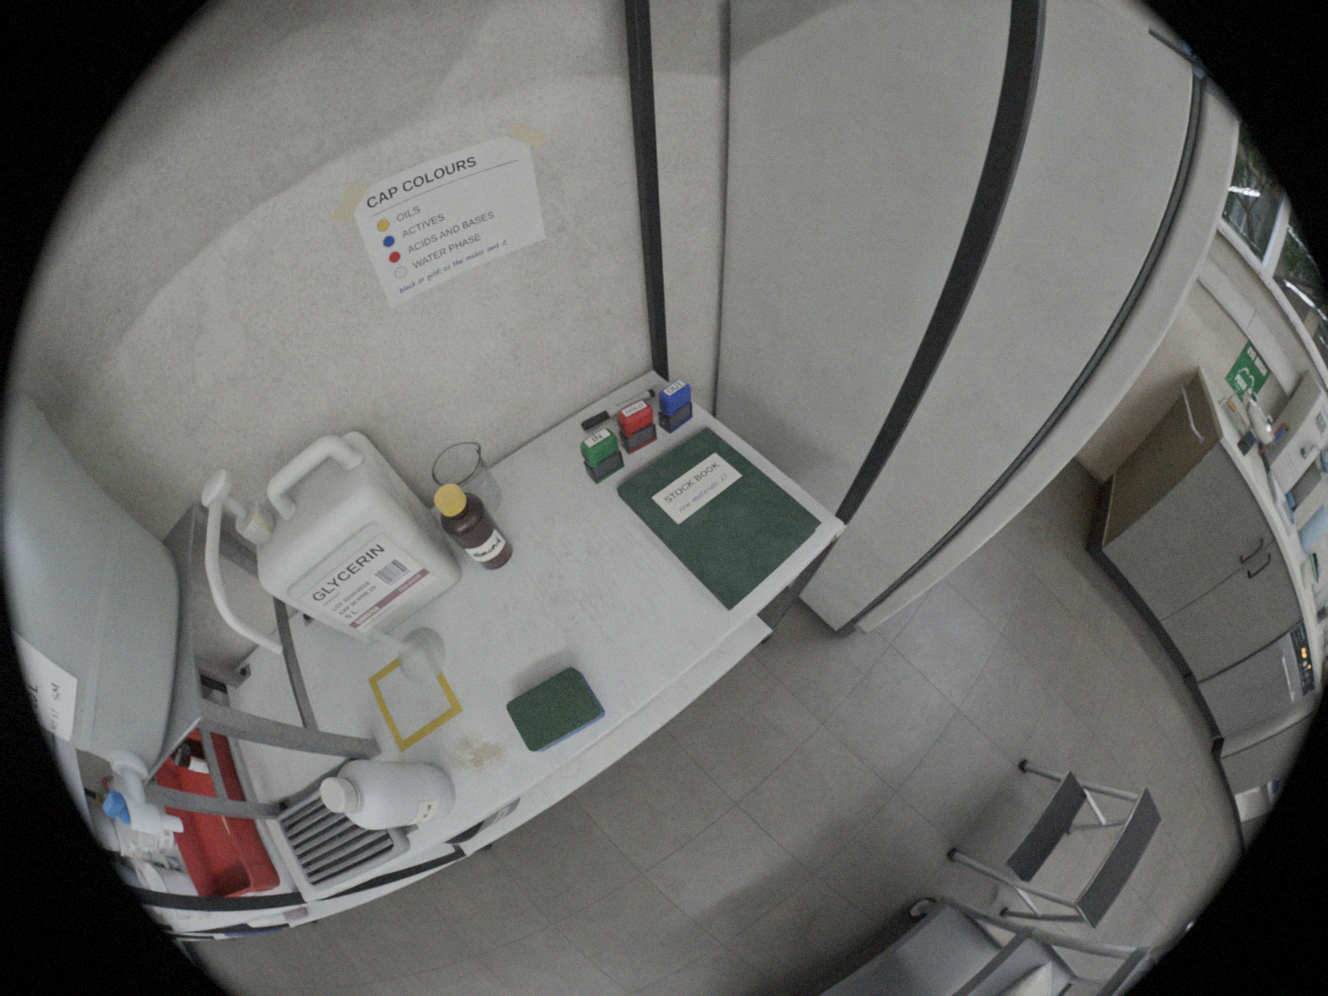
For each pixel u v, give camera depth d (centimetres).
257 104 10.6
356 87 17.3
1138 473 102.4
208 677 34.4
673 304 68.8
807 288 56.3
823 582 103.4
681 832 85.5
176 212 10.8
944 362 45.3
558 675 41.9
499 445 63.6
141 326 13.4
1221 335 49.5
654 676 44.7
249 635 20.0
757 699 106.3
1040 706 92.2
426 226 34.0
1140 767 62.9
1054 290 27.8
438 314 42.6
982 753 88.1
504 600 50.1
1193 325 62.5
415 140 26.2
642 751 99.0
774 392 77.5
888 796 86.1
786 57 31.1
